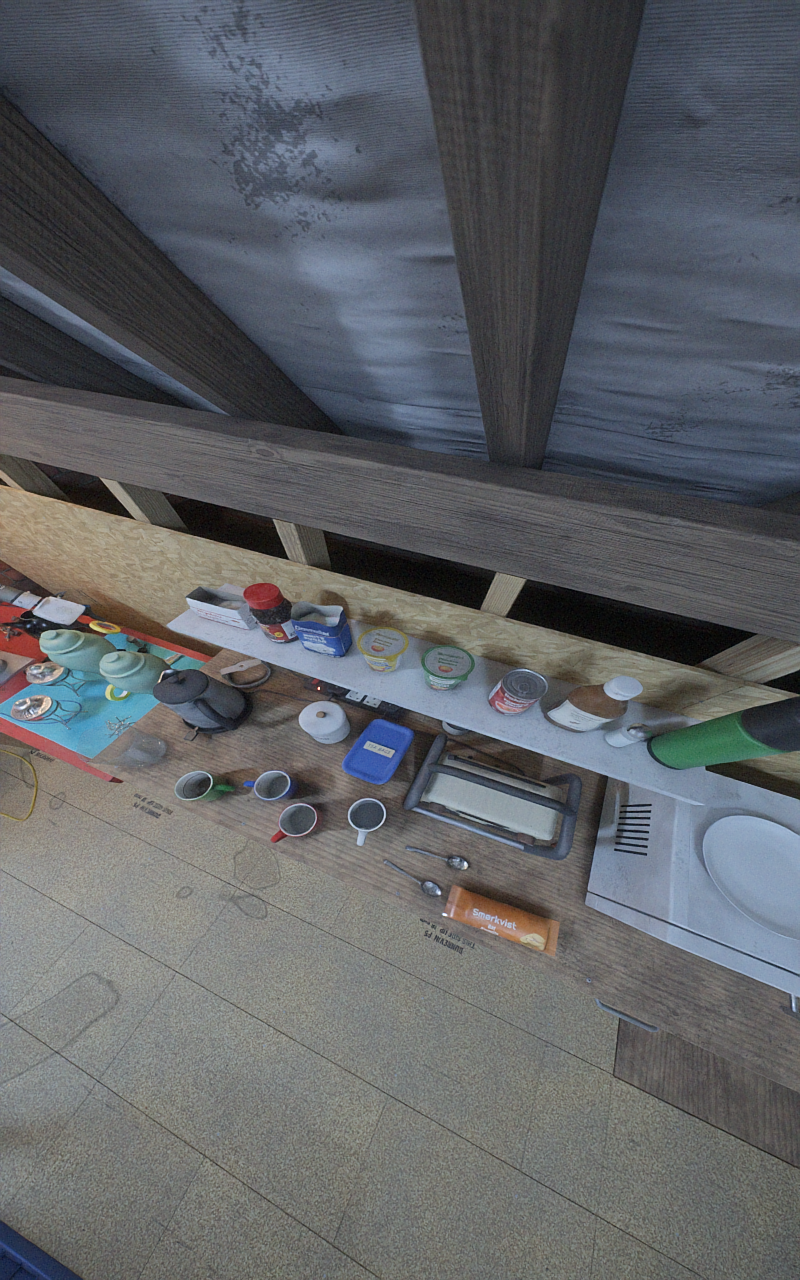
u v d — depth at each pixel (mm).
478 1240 895
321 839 786
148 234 321
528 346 229
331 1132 997
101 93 216
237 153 228
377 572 2298
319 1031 1122
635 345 308
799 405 327
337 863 757
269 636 721
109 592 1334
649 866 600
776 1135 1013
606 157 180
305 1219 908
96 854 1419
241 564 762
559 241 179
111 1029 1113
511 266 176
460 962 1237
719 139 171
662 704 656
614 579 456
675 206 202
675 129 172
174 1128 994
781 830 579
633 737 559
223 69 188
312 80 184
